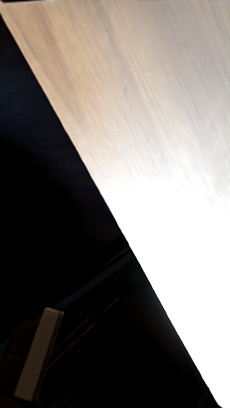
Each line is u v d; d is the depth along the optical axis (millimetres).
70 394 5301
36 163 2853
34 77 2282
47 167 2773
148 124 296
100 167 370
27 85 2376
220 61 230
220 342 397
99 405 5489
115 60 284
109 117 322
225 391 446
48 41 322
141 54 265
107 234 2720
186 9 227
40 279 4029
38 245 3749
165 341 3021
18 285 3926
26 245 3951
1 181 3489
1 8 341
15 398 134
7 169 3258
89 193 2580
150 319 2991
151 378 3633
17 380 143
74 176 2590
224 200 287
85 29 288
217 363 424
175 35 241
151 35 252
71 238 3158
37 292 4018
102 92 311
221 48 225
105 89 307
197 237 330
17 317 4126
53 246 3509
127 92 293
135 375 3879
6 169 3272
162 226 355
